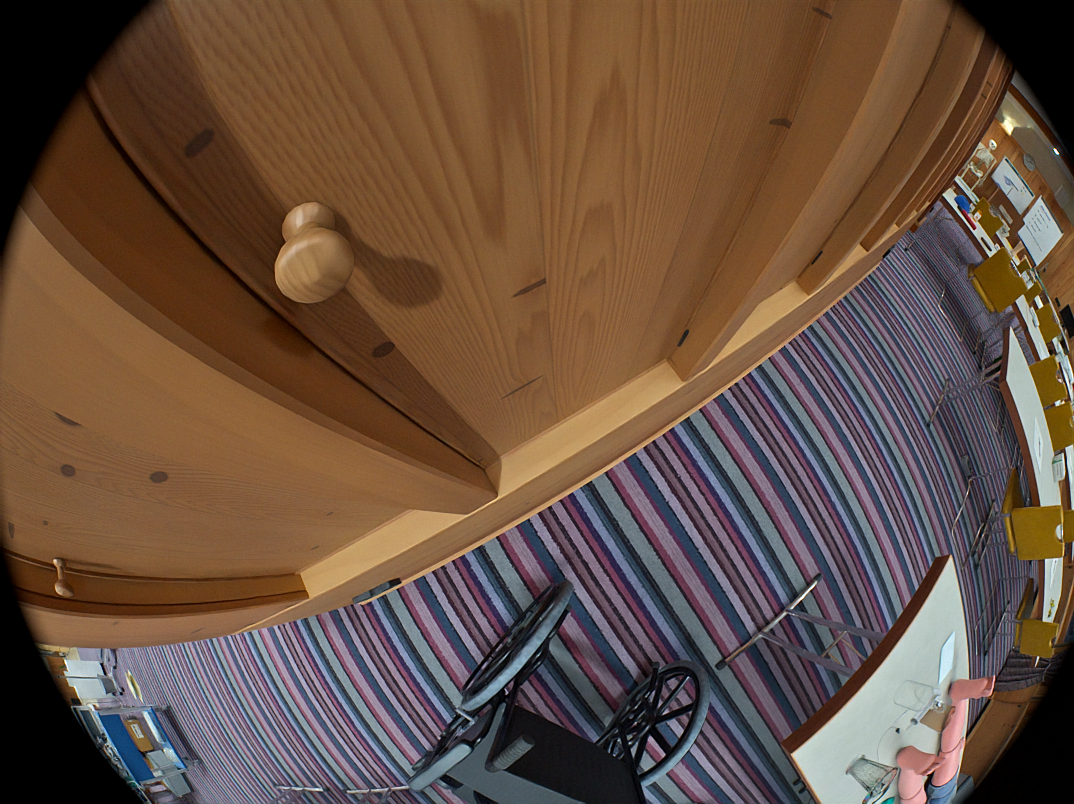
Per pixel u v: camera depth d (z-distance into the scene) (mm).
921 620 451
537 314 277
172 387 71
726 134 183
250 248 101
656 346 534
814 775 340
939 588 470
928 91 146
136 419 63
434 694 1074
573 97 122
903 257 1811
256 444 125
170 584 232
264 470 143
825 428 1389
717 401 1456
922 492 1223
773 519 1272
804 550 1213
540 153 145
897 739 301
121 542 128
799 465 1341
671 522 1298
